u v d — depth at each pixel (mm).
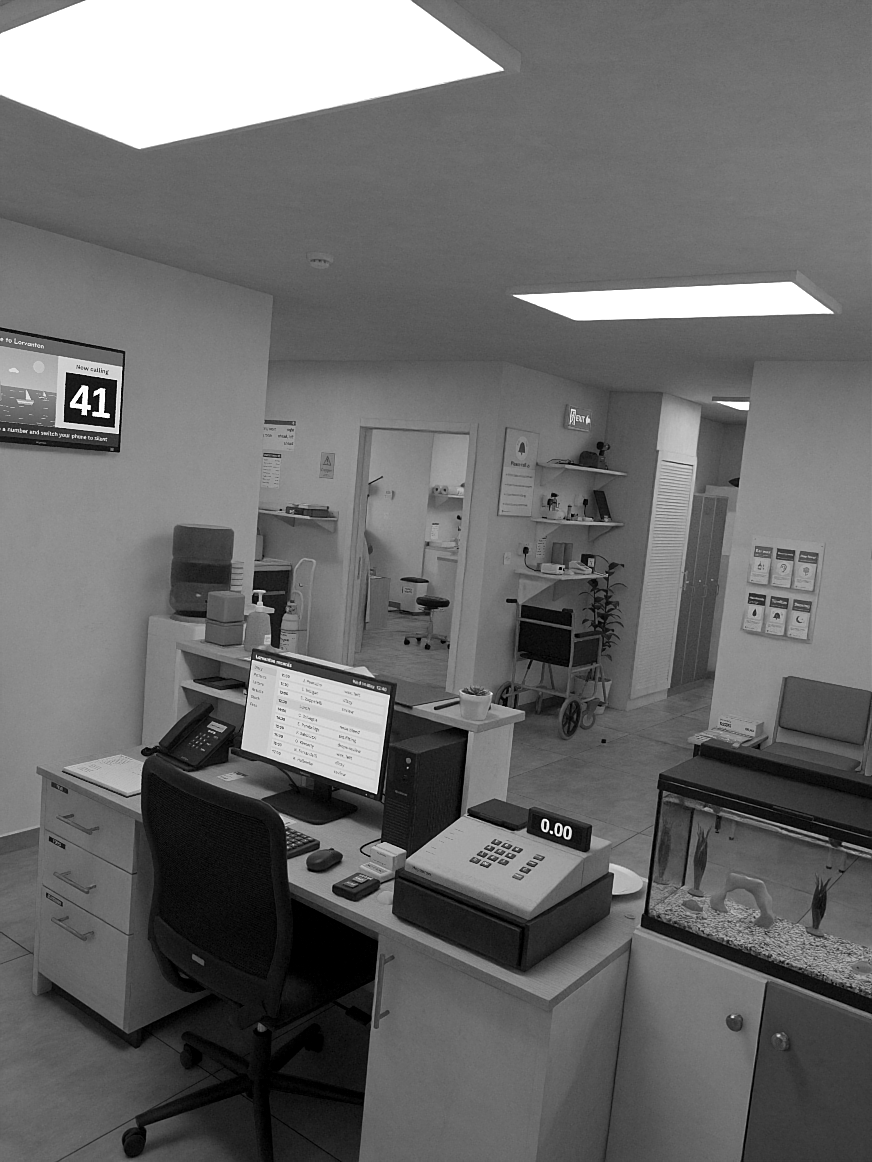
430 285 4116
